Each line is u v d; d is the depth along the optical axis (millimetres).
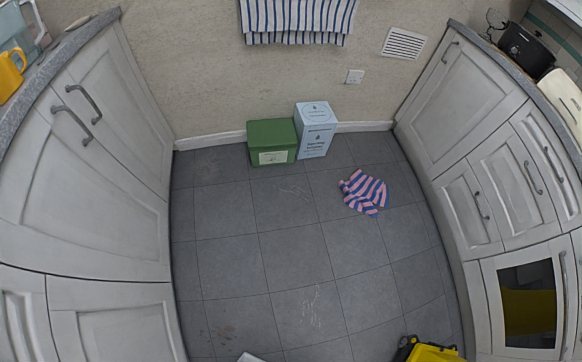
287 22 533
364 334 759
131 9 371
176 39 550
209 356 655
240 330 738
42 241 182
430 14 550
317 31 578
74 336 165
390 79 928
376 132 1335
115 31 379
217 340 701
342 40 644
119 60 446
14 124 121
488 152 617
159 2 394
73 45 220
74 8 238
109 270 360
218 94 853
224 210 996
